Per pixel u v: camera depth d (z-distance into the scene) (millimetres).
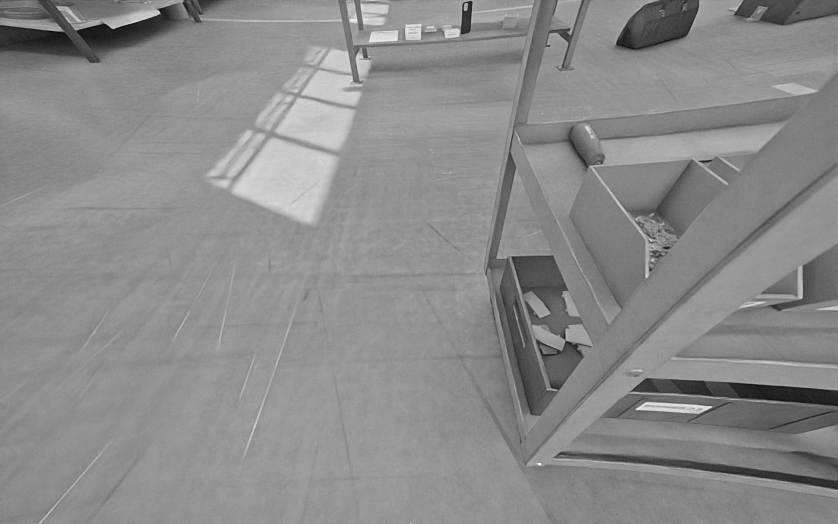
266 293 973
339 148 1624
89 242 1176
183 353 848
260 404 744
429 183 1360
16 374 845
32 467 705
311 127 1814
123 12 2971
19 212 1308
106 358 855
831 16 2320
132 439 718
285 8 4335
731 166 359
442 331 850
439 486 621
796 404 484
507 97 1980
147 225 1234
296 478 643
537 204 434
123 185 1434
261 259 1079
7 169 1527
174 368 821
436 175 1403
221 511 621
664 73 2031
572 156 540
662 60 2183
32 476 695
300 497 623
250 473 655
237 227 1206
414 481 627
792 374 261
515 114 523
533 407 565
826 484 528
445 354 803
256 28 3567
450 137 1653
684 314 203
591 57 2366
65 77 2381
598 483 619
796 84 1738
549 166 523
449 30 2305
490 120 1768
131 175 1491
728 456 544
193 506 630
